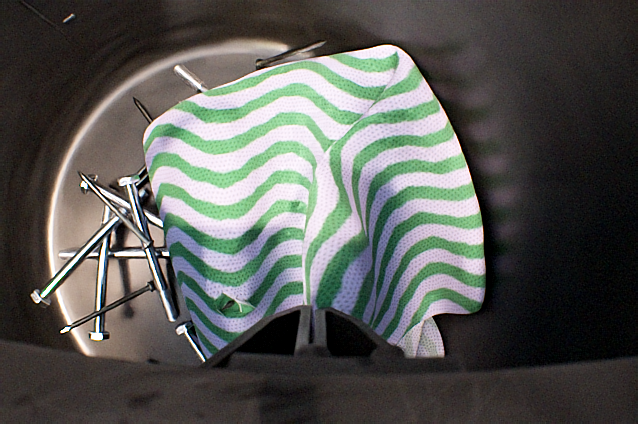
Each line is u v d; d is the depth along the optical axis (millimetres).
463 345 161
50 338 176
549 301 117
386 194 153
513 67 106
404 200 155
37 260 181
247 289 155
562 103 96
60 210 187
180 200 153
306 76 162
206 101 155
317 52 182
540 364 114
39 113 158
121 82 183
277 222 170
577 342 101
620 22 68
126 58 174
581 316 102
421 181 151
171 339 190
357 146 137
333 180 128
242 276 154
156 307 189
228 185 150
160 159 158
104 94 182
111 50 163
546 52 91
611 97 80
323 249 109
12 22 116
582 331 100
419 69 149
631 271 85
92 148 186
